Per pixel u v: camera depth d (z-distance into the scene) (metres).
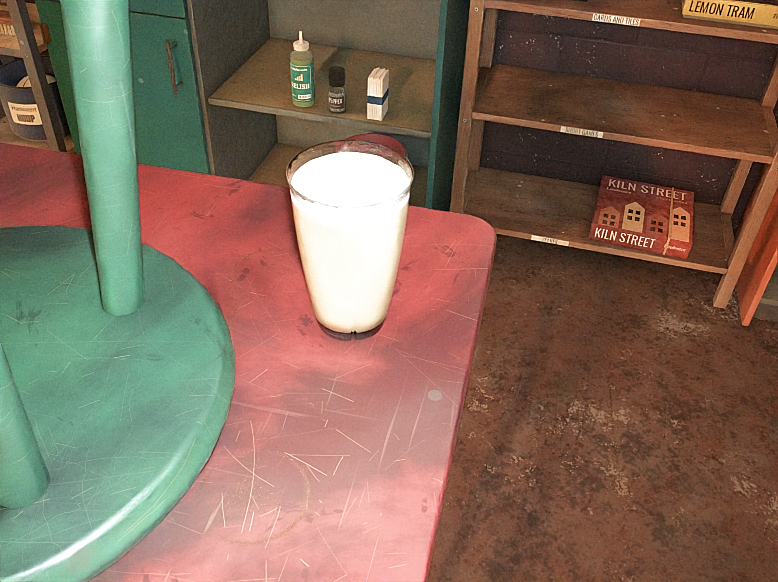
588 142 2.359
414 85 2.170
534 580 1.538
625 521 1.650
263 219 0.666
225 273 0.607
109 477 0.418
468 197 2.365
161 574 0.409
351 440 0.483
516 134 2.407
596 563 1.571
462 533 1.615
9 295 0.531
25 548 0.384
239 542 0.425
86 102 0.428
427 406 0.507
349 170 0.508
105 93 0.425
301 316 0.571
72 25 0.403
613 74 2.207
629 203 2.255
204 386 0.471
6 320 0.512
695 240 2.224
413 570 0.416
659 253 2.166
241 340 0.549
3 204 0.672
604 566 1.566
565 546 1.599
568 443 1.809
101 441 0.437
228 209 0.677
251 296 0.587
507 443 1.803
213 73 2.077
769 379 1.993
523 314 2.160
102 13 0.399
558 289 2.250
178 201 0.684
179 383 0.473
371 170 0.509
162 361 0.487
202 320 0.518
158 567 0.412
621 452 1.793
